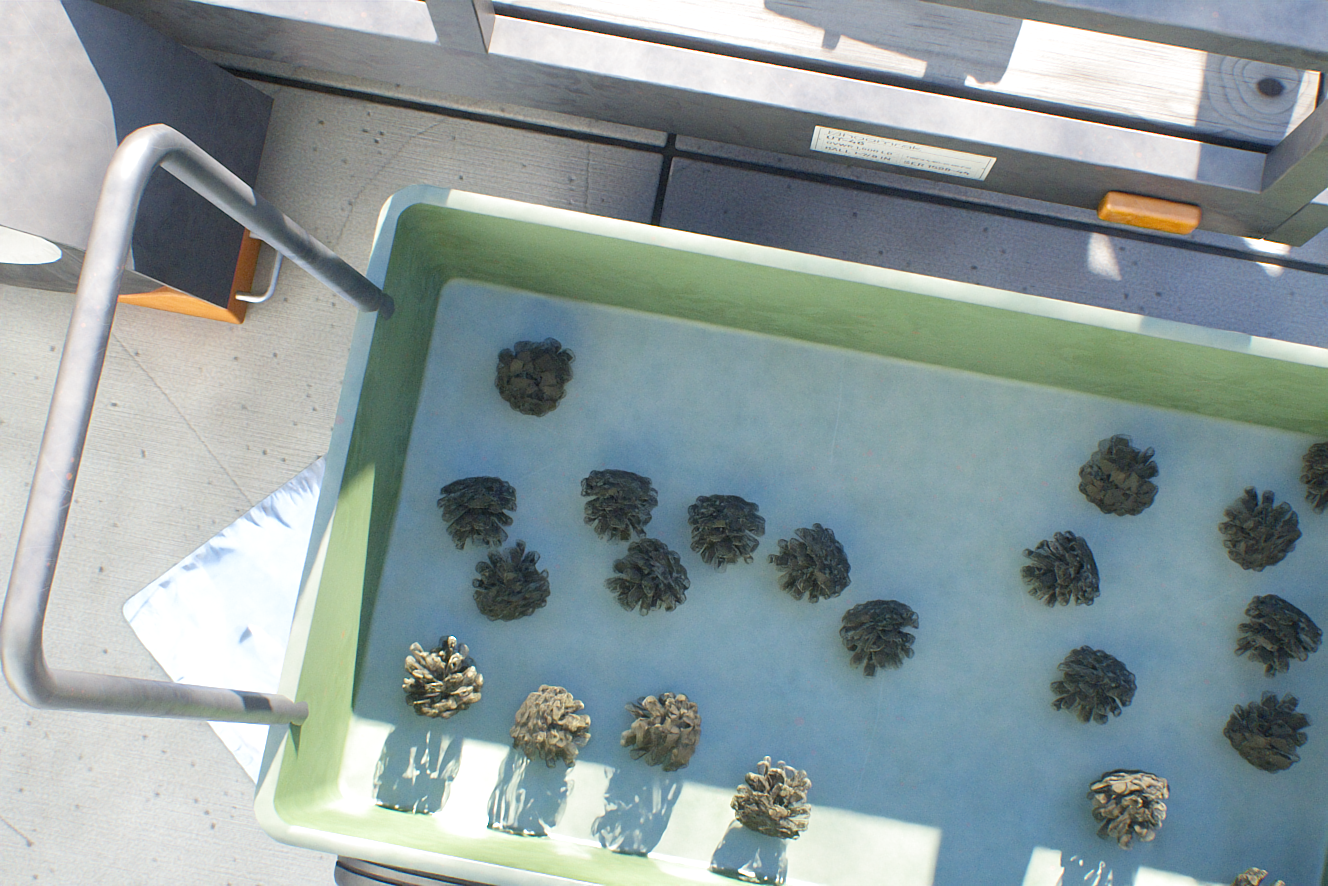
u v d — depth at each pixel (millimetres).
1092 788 1563
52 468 1029
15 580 1023
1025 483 1626
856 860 1588
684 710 1556
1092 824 1591
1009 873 1586
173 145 1084
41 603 1026
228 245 1592
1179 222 1460
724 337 1642
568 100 1498
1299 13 1119
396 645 1611
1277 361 1444
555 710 1549
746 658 1609
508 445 1631
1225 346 1441
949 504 1624
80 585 1892
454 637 1568
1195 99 1431
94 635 1886
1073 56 1435
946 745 1599
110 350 1921
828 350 1640
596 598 1615
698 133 1519
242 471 1905
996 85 1433
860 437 1631
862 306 1508
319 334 1922
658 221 1943
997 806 1593
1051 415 1633
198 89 1541
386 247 1452
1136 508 1585
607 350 1641
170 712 1208
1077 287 1925
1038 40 1437
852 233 1932
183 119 1530
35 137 1429
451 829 1539
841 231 1933
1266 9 1120
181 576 1890
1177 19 1119
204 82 1546
